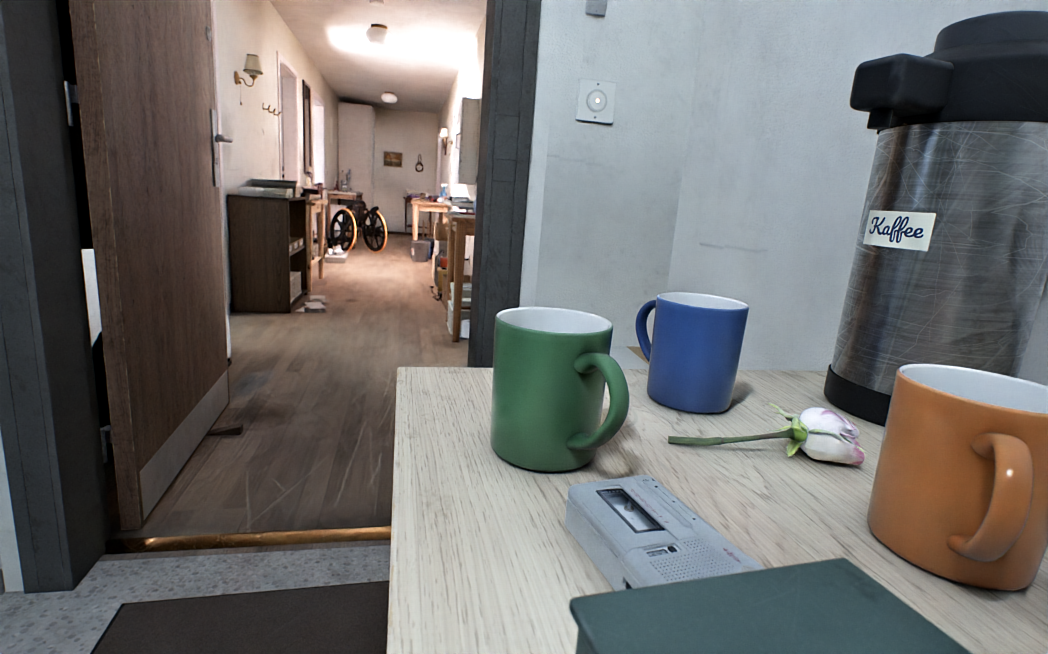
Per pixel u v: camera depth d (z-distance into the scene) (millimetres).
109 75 1249
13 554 1205
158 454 1560
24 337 1100
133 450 1405
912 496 288
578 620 170
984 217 429
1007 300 439
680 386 482
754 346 1021
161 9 1532
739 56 1090
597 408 366
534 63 1168
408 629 226
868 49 785
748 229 1048
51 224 1127
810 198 890
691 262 1251
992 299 439
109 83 1249
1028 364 576
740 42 1087
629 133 1254
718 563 243
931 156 445
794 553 296
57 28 1155
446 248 5757
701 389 477
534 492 338
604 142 1248
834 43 848
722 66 1147
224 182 3682
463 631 227
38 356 1113
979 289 439
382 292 4998
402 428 414
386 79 7834
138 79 1396
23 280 1077
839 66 837
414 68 6987
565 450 357
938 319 453
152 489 1522
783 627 171
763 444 433
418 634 224
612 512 277
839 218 830
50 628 1133
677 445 420
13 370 1110
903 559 297
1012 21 424
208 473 1763
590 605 174
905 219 463
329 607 1232
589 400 356
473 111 4903
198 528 1487
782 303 949
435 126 10984
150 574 1305
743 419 483
